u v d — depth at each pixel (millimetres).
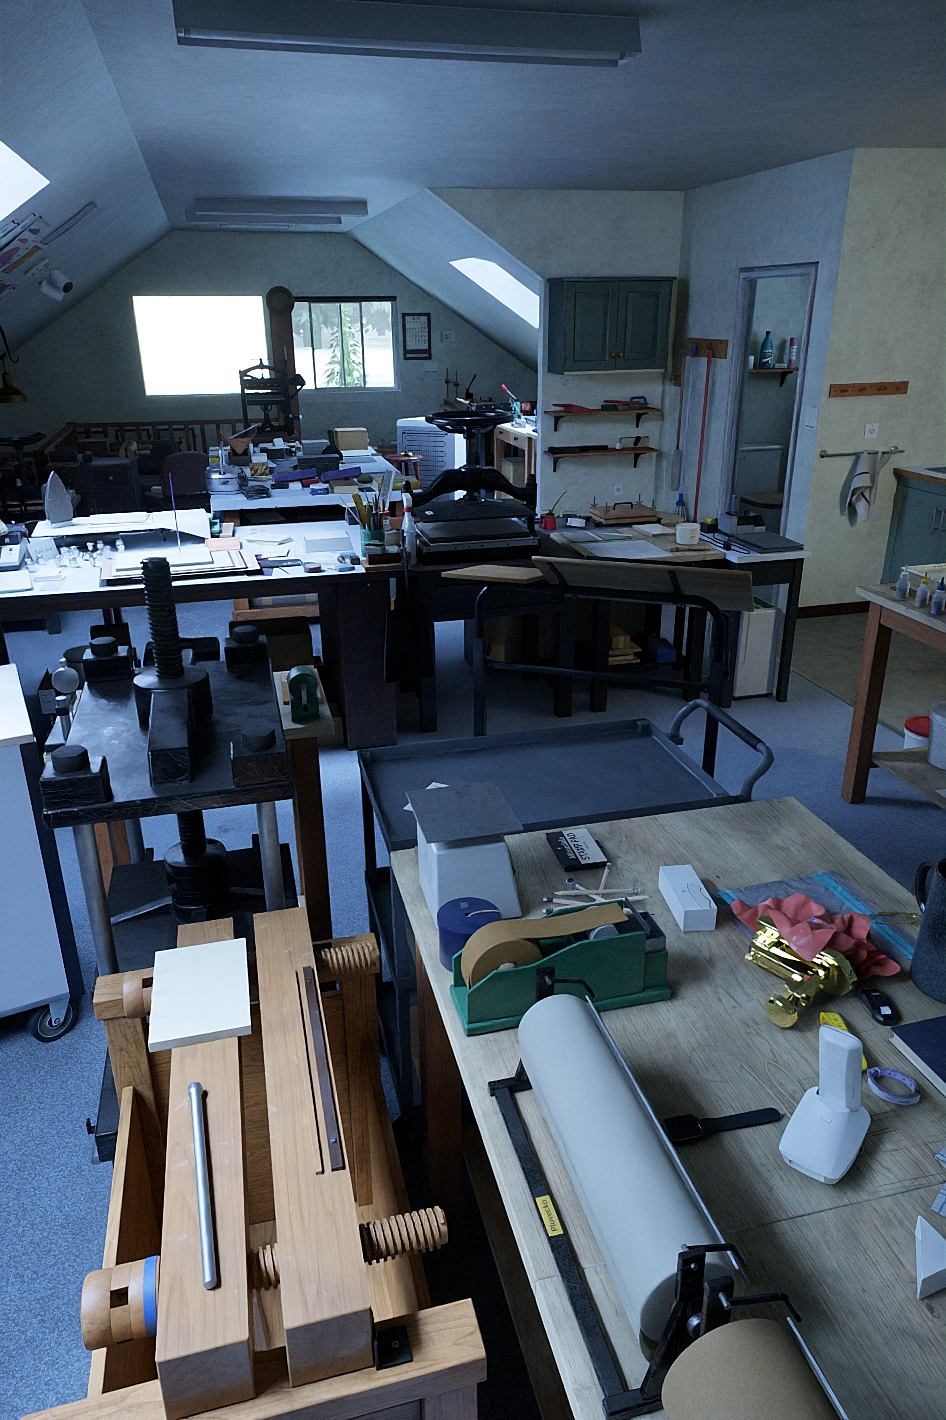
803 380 5784
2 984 2494
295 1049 1378
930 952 1423
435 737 4478
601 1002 1407
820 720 4616
